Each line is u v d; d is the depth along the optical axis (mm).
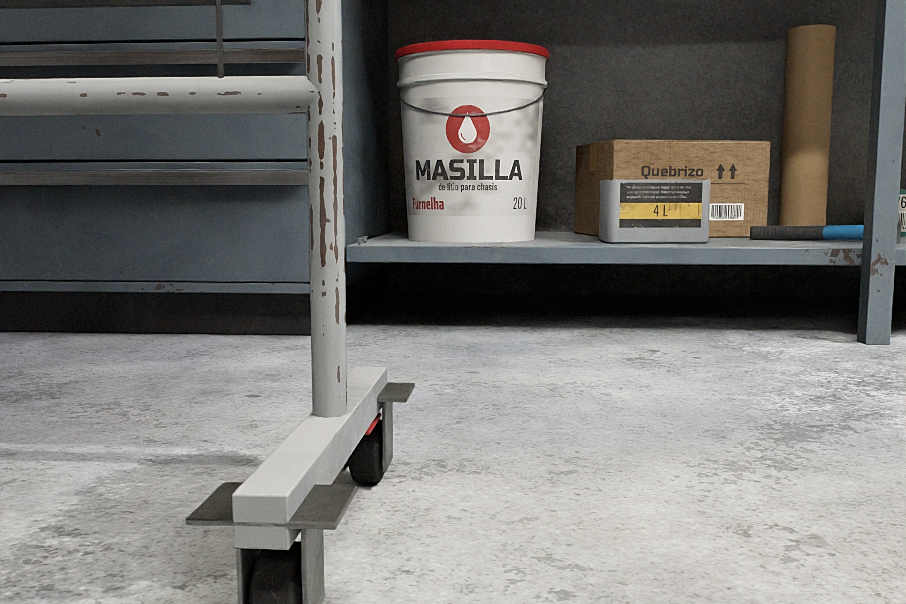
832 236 1706
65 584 581
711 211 1838
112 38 1508
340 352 612
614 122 2138
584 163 1978
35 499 742
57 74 1523
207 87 593
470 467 827
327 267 601
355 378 743
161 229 1543
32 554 629
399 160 2192
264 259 1534
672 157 1810
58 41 1517
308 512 471
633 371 1270
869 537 659
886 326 1483
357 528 677
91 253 1559
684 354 1403
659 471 815
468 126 1646
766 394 1125
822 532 669
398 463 840
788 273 2149
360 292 1842
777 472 812
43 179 1522
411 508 720
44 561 617
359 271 1773
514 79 1646
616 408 1053
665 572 599
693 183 1623
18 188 1554
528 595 565
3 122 1542
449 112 1648
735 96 2108
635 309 1941
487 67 1630
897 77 1432
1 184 1529
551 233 2048
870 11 2059
